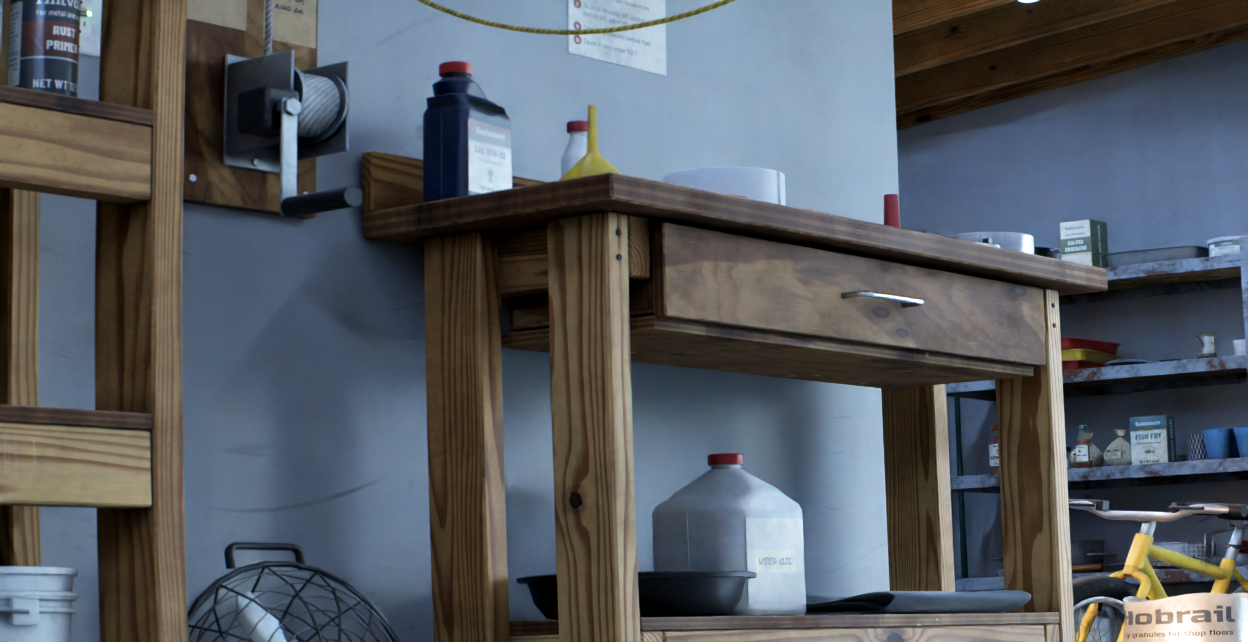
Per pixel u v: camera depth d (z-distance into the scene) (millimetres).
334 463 3024
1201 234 8541
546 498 3330
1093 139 8758
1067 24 8099
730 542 3284
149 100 2435
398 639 2855
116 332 2445
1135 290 8631
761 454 3713
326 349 3024
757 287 3133
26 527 2536
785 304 3177
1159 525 8589
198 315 2861
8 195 2543
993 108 8964
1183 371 8046
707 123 3658
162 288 2428
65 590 2370
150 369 2416
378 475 3083
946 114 9015
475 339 3034
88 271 2732
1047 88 8820
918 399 3827
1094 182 8752
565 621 2949
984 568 8925
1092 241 8313
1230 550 5583
